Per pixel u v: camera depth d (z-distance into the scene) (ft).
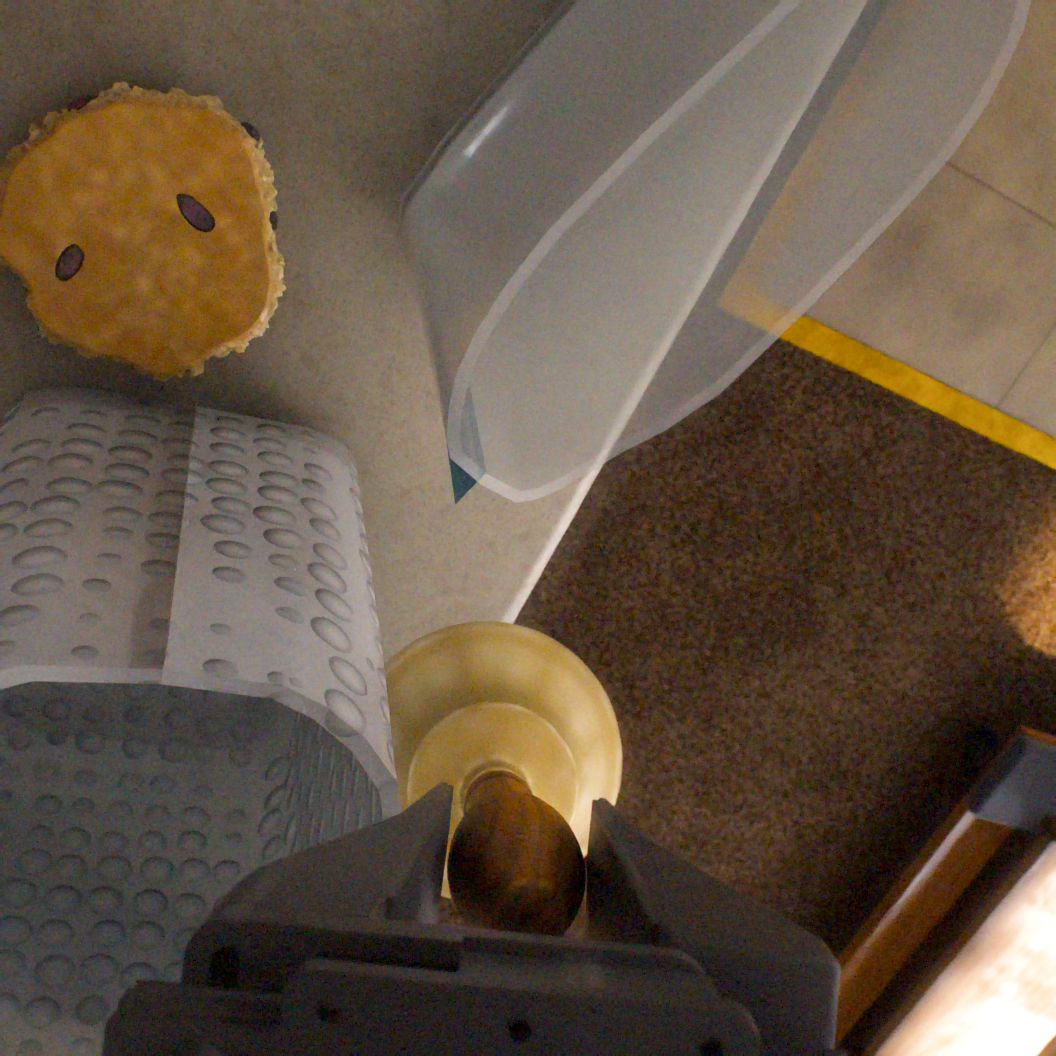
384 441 1.129
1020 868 4.728
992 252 3.905
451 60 0.970
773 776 4.958
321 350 1.071
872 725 4.903
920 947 5.728
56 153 0.896
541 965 0.421
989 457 4.340
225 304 0.966
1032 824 4.700
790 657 4.635
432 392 1.113
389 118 0.983
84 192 0.912
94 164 0.904
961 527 4.469
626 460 4.022
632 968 0.427
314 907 0.445
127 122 0.894
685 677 4.559
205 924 0.424
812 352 3.948
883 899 4.979
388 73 0.965
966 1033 5.177
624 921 0.536
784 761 4.900
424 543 1.194
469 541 1.203
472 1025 0.385
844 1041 5.982
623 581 4.275
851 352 3.977
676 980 0.420
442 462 1.152
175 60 0.928
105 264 0.938
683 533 4.220
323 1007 0.395
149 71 0.929
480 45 0.969
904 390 4.096
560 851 0.645
